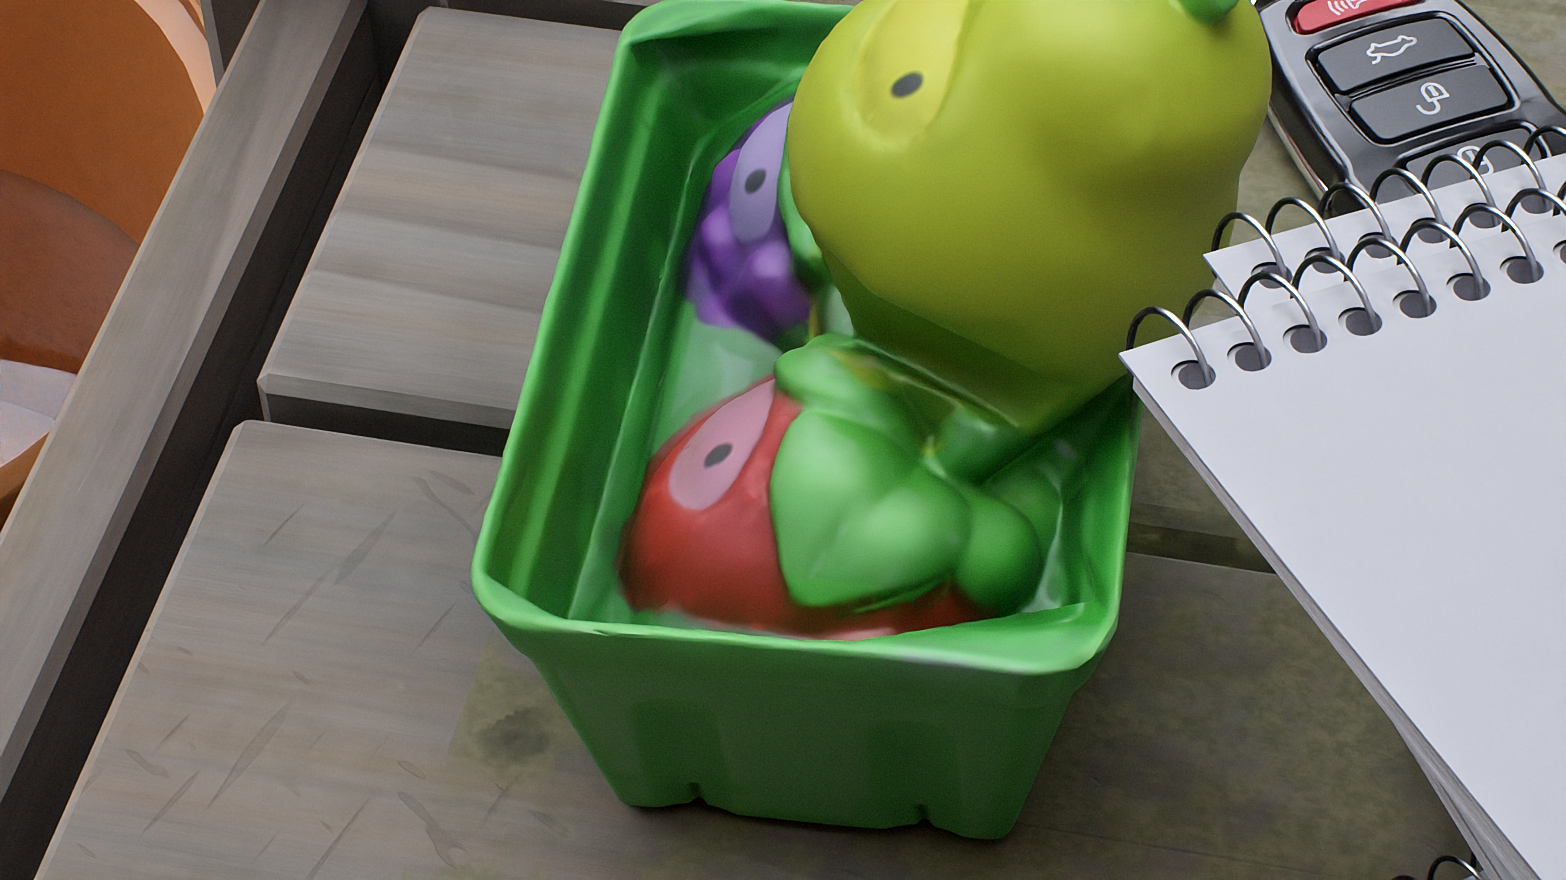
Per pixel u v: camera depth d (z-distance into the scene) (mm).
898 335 440
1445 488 348
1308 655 480
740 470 435
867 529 426
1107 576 425
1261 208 537
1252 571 493
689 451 446
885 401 435
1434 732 324
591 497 461
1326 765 469
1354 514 345
